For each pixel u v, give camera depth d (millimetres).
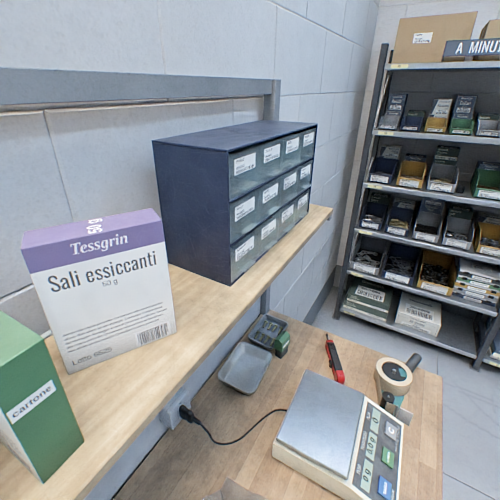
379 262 2376
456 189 1842
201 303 525
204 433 847
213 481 745
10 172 410
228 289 561
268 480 748
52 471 291
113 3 478
